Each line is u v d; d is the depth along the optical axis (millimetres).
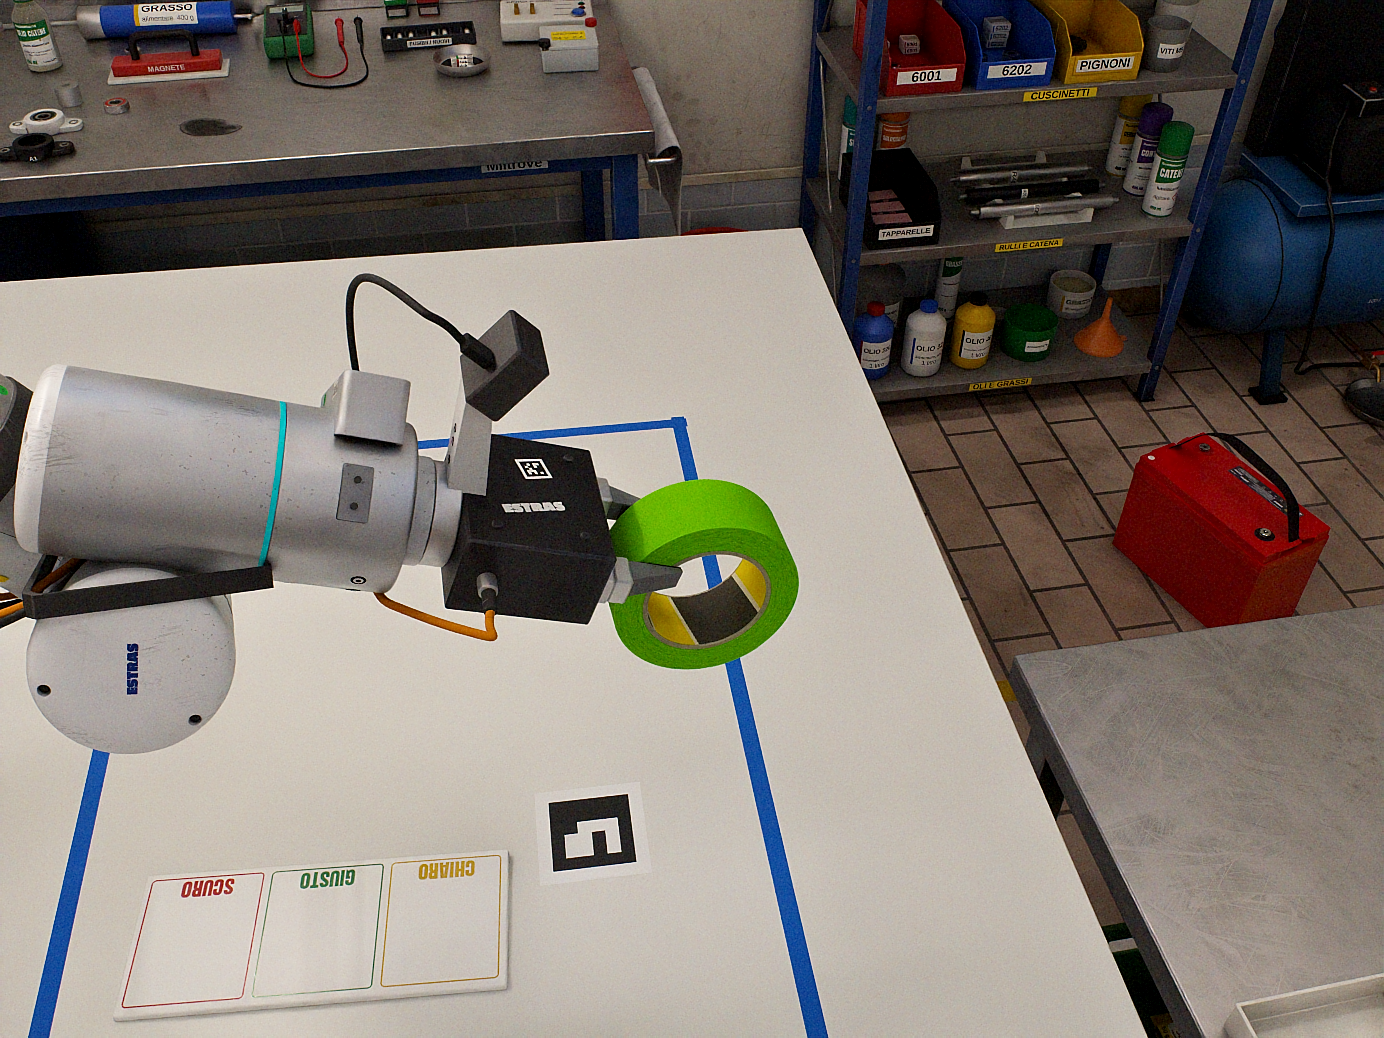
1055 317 2973
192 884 1059
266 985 993
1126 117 2805
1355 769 1193
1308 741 1217
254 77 2225
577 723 1200
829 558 1371
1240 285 2868
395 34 2356
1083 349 3006
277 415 671
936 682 1242
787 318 1721
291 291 1761
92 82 2205
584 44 2230
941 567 1362
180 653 657
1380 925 1072
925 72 2404
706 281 1790
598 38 2370
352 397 673
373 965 1006
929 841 1106
